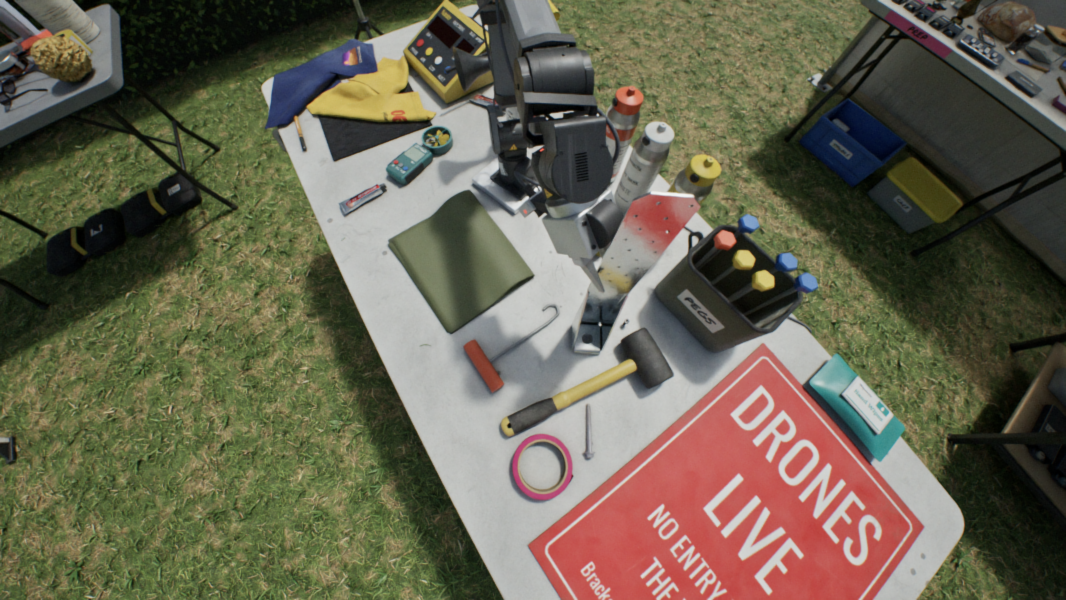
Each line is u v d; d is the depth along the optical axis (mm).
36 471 1149
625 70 2089
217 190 1687
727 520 530
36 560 1027
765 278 479
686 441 578
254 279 1491
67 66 899
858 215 1665
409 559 1096
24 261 1496
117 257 1527
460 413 597
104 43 1041
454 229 722
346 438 1242
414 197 778
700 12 2391
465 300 673
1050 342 1266
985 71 1064
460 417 594
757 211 1677
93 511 1108
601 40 2212
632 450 576
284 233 1587
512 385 617
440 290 682
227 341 1377
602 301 541
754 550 512
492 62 564
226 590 1038
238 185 1700
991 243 1638
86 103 970
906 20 1180
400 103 887
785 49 2244
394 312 669
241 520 1124
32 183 1713
